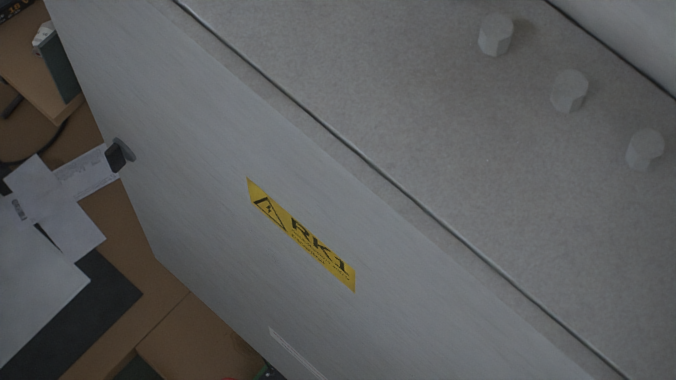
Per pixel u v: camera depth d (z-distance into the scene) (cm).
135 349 198.3
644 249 81.2
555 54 86.4
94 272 201.5
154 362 196.2
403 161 83.7
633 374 78.2
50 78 131.5
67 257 202.4
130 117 120.2
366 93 85.6
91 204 206.1
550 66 86.1
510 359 88.0
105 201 206.2
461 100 85.3
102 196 206.6
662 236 81.5
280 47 87.0
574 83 83.1
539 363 83.9
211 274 151.1
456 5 87.9
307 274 114.2
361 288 103.7
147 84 105.9
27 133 211.0
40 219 204.9
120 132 128.8
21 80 131.5
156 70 100.5
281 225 107.8
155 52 96.8
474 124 84.6
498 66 86.2
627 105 84.9
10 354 196.8
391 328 106.2
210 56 87.3
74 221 204.8
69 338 197.7
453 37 87.0
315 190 92.5
